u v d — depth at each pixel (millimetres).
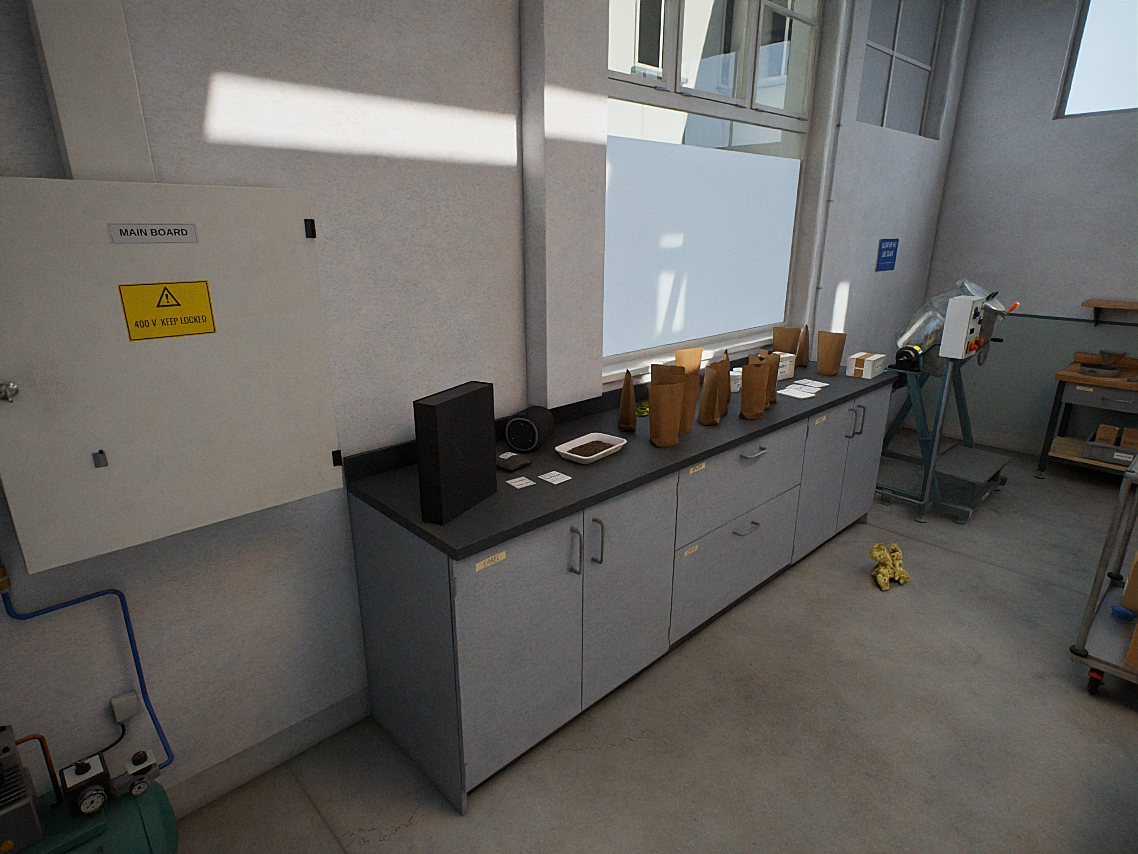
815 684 2484
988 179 4785
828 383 3304
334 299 1892
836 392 3131
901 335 4049
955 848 1846
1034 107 4514
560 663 2056
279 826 1899
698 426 2602
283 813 1940
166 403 1457
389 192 1935
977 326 3458
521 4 2090
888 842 1861
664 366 2637
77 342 1323
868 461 3548
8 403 1271
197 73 1546
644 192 2903
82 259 1299
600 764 2114
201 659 1861
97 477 1399
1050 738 2240
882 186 4251
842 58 3546
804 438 2926
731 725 2280
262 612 1955
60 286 1285
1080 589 3145
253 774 2057
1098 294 4473
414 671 1964
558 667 2054
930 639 2758
